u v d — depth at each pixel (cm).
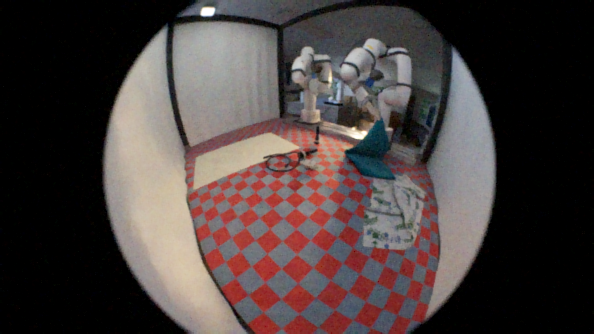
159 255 5.6
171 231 11.4
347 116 279.0
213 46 41.7
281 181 36.3
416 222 21.3
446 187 21.4
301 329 8.0
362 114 603.1
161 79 20.9
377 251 18.1
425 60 96.3
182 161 42.0
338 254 18.9
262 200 30.1
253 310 10.1
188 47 30.1
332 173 39.5
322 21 95.1
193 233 19.2
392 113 360.2
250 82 76.8
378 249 18.4
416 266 12.8
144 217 6.4
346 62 32.8
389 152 51.1
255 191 32.7
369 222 23.9
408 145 319.4
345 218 25.5
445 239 12.9
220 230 22.0
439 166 30.4
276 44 71.5
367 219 24.6
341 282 14.5
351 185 34.6
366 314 8.7
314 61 58.4
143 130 10.5
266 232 22.9
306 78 53.0
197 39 30.6
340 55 247.5
